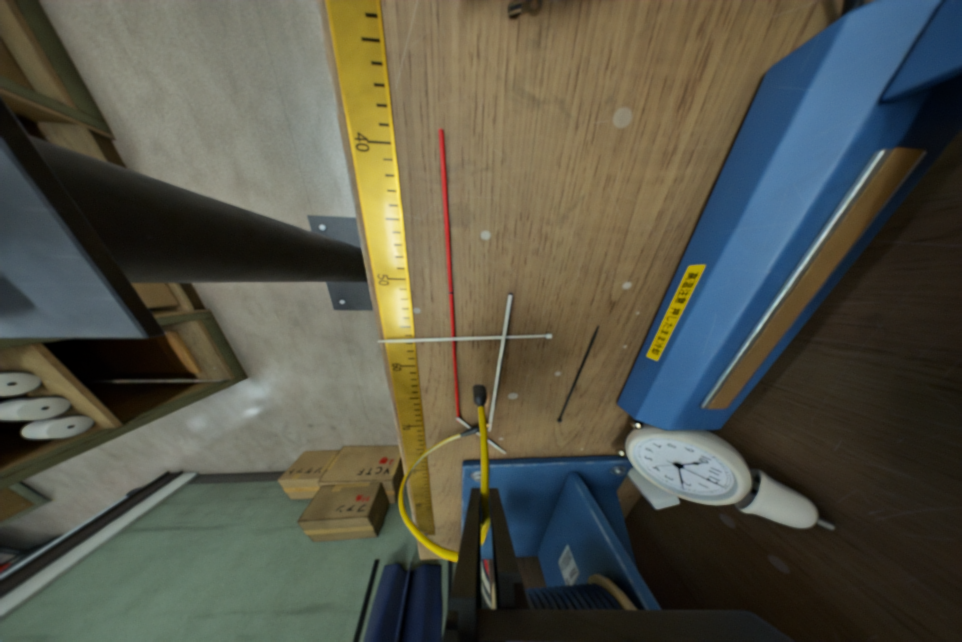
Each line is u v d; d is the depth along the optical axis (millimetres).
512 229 150
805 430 172
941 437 123
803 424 173
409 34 107
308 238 375
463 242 152
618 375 216
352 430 1271
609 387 223
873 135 100
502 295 171
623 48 113
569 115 124
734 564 215
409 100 118
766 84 118
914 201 131
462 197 139
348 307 920
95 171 159
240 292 878
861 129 99
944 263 123
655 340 184
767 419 193
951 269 121
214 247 228
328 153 696
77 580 884
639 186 142
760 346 148
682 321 162
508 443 254
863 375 147
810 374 169
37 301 132
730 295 140
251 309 912
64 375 574
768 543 192
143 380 1037
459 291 167
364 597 856
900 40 88
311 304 917
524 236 152
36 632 755
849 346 152
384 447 1330
